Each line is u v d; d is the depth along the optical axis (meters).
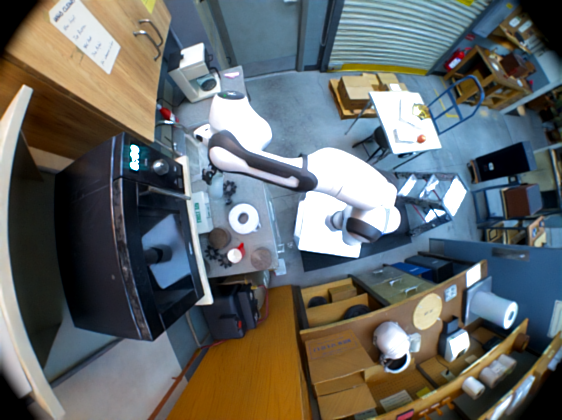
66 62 0.138
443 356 0.767
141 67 0.372
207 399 0.477
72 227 0.255
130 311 0.239
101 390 0.232
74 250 0.251
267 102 1.942
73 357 0.210
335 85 1.806
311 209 1.085
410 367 0.816
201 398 0.479
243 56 1.603
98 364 0.269
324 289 1.653
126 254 0.247
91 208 0.254
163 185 0.397
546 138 1.716
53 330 0.178
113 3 0.189
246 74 1.904
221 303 0.813
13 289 0.072
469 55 1.251
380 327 0.851
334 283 1.653
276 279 1.811
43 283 0.208
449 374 0.628
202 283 0.505
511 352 0.436
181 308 0.356
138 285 0.252
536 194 0.916
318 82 1.942
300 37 1.406
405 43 1.380
